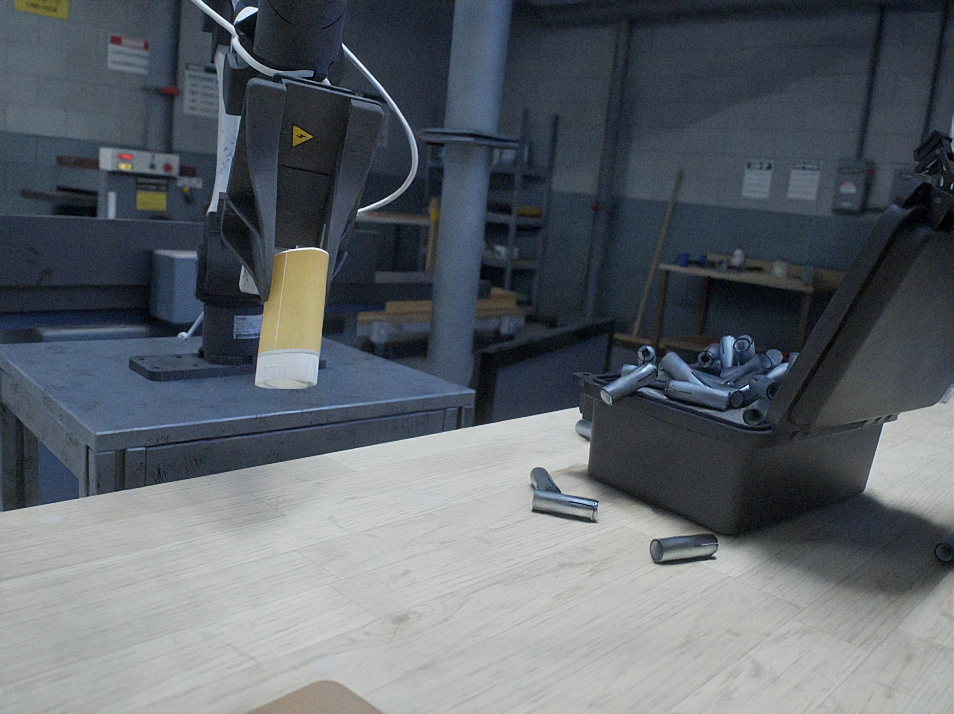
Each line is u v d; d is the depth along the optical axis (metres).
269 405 0.740
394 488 0.523
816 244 5.950
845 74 5.714
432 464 0.578
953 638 0.392
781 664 0.355
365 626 0.353
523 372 2.198
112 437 0.622
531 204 7.778
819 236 5.931
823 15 5.786
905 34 5.416
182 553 0.402
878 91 5.569
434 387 0.877
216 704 0.288
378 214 6.062
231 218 0.497
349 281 1.935
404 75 7.776
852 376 0.440
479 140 1.759
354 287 1.987
